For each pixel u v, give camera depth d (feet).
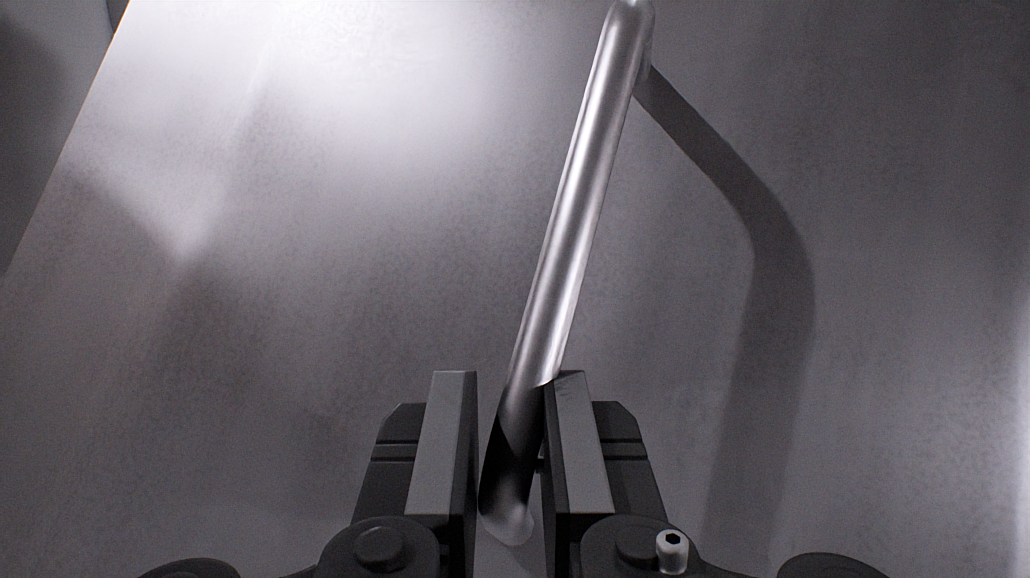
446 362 0.476
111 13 1.892
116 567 0.464
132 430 0.488
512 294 0.483
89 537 0.472
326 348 0.488
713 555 0.427
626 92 0.389
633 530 0.239
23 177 1.300
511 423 0.344
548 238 0.372
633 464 0.309
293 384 0.483
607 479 0.278
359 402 0.475
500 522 0.354
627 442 0.327
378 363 0.481
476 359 0.474
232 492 0.469
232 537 0.461
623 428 0.336
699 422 0.448
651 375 0.459
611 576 0.226
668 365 0.459
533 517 0.444
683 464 0.442
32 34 1.480
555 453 0.294
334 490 0.462
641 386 0.457
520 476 0.342
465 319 0.482
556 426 0.313
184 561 0.233
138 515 0.472
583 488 0.273
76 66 1.504
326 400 0.478
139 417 0.489
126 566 0.464
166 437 0.484
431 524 0.261
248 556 0.457
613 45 0.392
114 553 0.467
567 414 0.323
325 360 0.485
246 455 0.474
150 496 0.474
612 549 0.238
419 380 0.475
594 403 0.357
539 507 0.445
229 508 0.466
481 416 0.464
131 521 0.471
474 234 0.497
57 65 1.476
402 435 0.331
